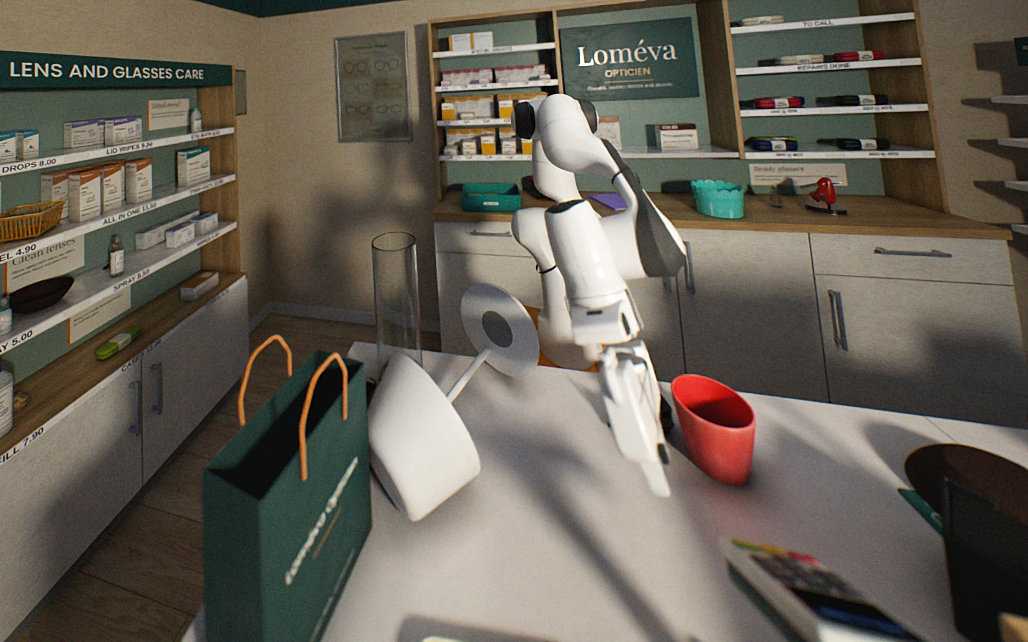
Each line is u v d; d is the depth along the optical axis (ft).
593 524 1.686
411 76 7.911
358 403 1.702
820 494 1.751
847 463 1.879
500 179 7.274
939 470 1.708
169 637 3.440
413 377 1.879
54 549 3.635
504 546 1.626
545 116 2.730
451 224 6.138
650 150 6.156
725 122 5.909
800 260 4.907
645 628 1.361
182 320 5.178
